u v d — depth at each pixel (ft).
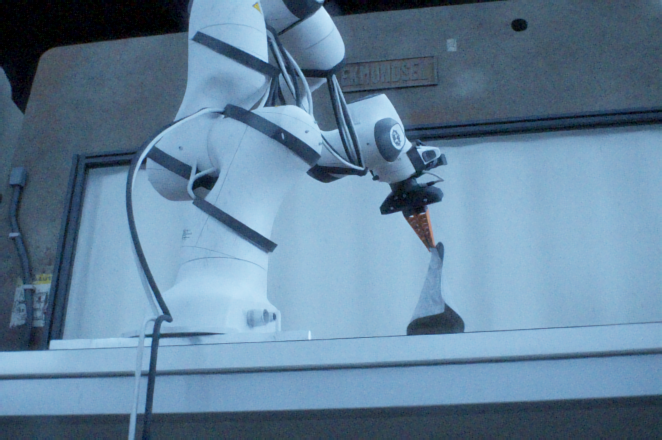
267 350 3.194
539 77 11.079
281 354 3.178
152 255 8.478
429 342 3.104
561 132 8.324
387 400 3.067
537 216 8.003
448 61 11.421
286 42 5.055
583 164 8.125
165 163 4.170
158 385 3.237
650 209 7.794
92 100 12.121
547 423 3.932
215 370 3.211
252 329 3.594
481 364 3.069
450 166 8.380
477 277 7.831
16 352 3.364
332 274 8.085
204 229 3.866
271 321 3.712
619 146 8.168
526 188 8.154
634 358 2.984
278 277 8.148
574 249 7.757
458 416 3.811
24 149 11.929
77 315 8.368
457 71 11.325
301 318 7.886
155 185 4.262
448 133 8.338
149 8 33.730
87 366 3.285
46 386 3.312
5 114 12.822
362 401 3.080
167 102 11.877
